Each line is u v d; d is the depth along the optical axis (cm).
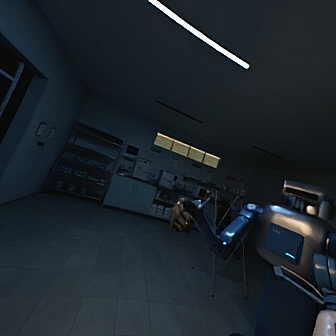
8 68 376.5
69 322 127.2
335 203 398.8
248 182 566.3
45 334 117.9
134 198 390.4
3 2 172.2
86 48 248.9
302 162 413.5
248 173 566.5
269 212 116.7
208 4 136.1
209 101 267.2
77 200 373.4
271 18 132.4
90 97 419.0
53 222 250.0
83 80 365.0
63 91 304.1
